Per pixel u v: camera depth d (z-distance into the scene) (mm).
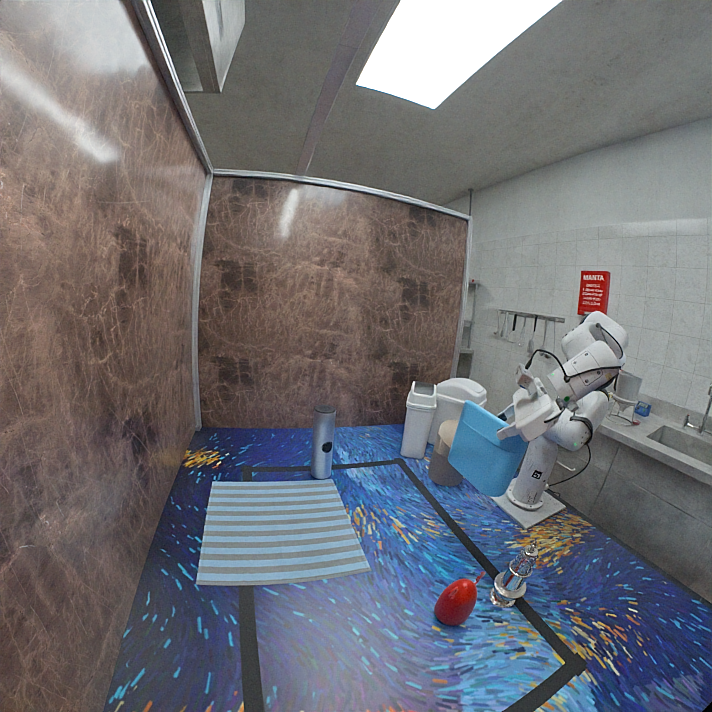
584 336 459
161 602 319
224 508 621
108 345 367
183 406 838
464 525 632
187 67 567
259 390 1071
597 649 222
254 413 1082
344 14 776
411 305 1183
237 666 248
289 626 341
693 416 843
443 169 2443
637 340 1252
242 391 1052
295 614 369
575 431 557
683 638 161
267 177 906
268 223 958
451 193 3029
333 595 421
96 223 286
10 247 141
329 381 1145
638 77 602
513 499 702
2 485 125
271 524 598
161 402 631
